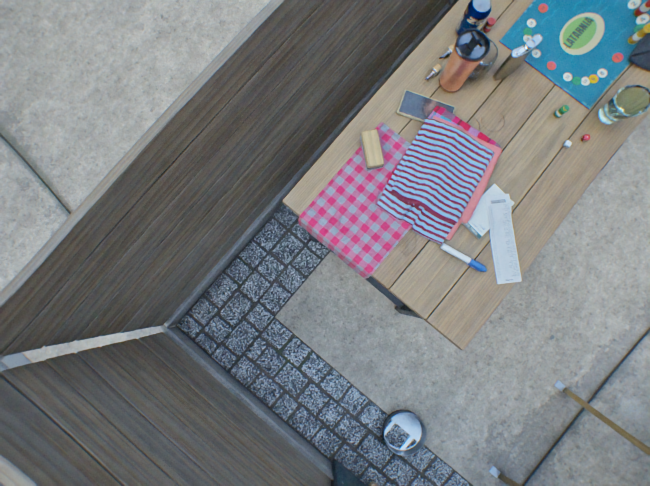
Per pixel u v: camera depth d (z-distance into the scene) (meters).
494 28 1.165
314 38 1.006
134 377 1.193
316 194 1.107
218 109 0.868
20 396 0.800
